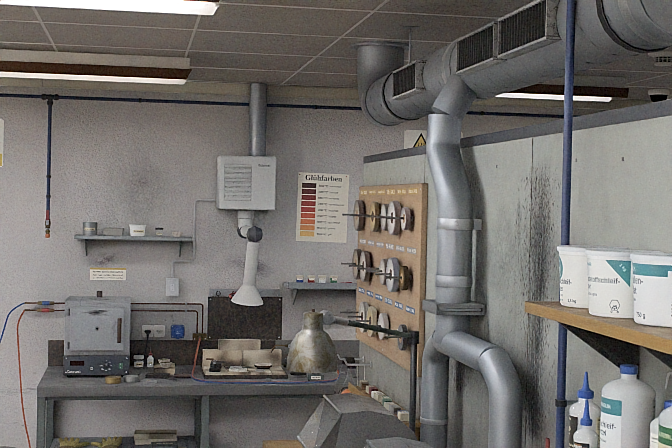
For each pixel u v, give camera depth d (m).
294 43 4.713
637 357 2.134
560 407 2.360
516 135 2.855
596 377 2.336
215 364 5.922
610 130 2.290
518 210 2.831
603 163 2.321
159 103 6.294
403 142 6.554
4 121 6.145
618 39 2.227
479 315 3.135
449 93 3.232
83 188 6.229
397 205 3.943
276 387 5.738
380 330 3.489
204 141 6.344
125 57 5.186
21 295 6.181
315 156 6.461
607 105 6.736
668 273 1.757
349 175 6.500
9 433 6.185
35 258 6.190
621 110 2.238
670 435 1.682
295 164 6.441
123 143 6.263
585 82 5.597
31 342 6.196
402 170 4.075
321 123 6.463
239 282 6.397
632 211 2.181
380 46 4.613
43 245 6.196
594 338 2.117
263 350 6.183
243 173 6.188
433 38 4.487
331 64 5.399
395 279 3.929
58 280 6.215
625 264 1.887
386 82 4.170
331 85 6.360
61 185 6.207
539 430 2.656
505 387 2.643
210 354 6.129
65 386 5.552
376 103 4.328
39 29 4.479
